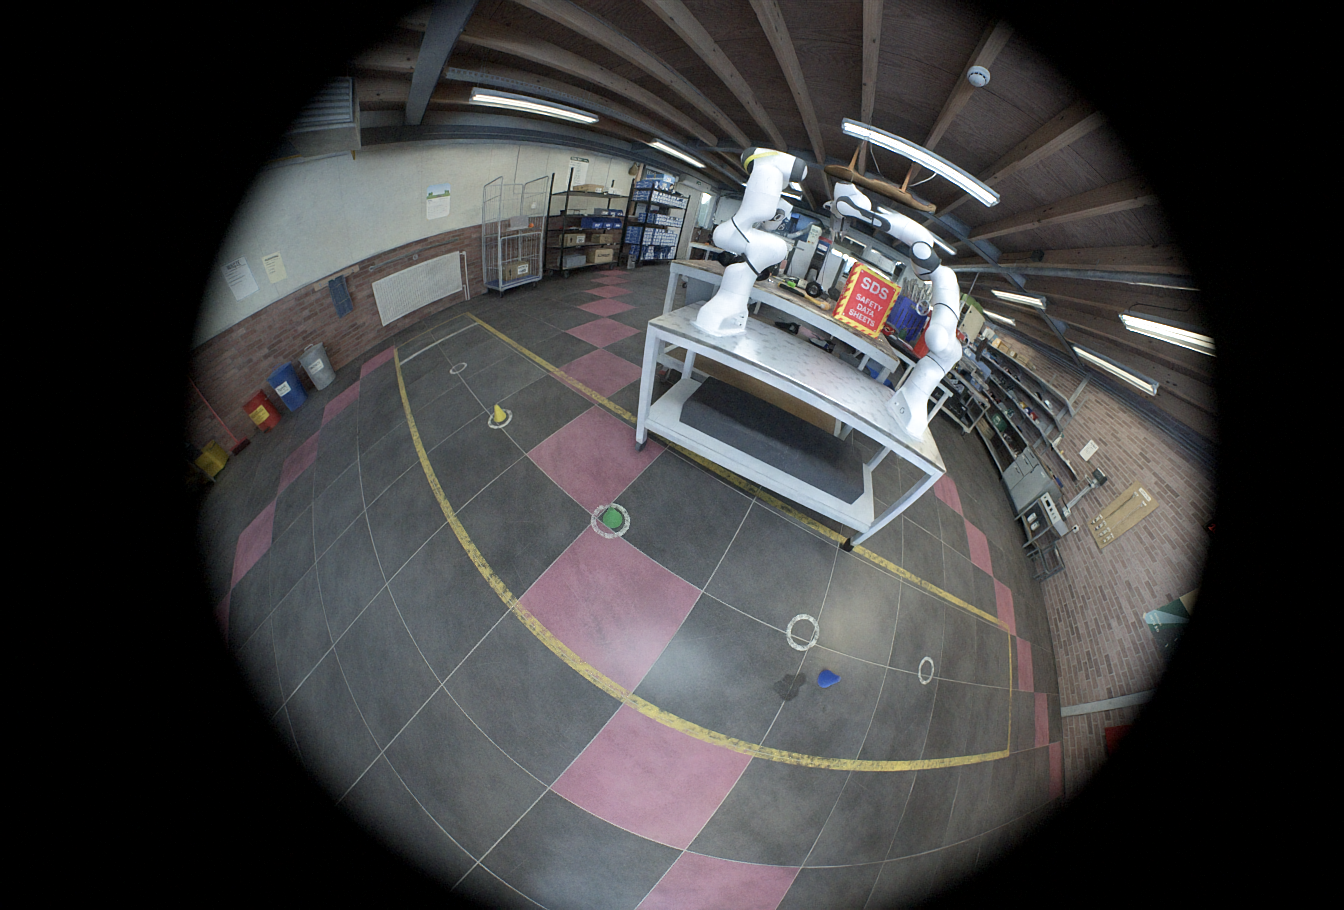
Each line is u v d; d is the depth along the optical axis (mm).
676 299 3155
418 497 698
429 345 1472
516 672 451
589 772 262
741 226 629
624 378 1645
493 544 740
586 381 1542
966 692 409
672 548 955
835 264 1906
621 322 2282
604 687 523
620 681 553
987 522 1505
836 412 732
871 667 652
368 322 1043
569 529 896
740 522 1103
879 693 550
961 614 809
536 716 362
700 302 1087
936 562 1095
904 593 933
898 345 1344
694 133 1892
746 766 358
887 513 868
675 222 4412
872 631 784
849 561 1047
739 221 618
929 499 1516
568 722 387
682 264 1160
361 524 433
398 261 1048
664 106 1245
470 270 2131
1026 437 2120
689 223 5775
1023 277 1111
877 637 760
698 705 537
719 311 808
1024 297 1207
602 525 948
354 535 378
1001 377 2956
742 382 1555
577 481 1054
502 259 2495
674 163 3758
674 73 639
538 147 1556
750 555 999
